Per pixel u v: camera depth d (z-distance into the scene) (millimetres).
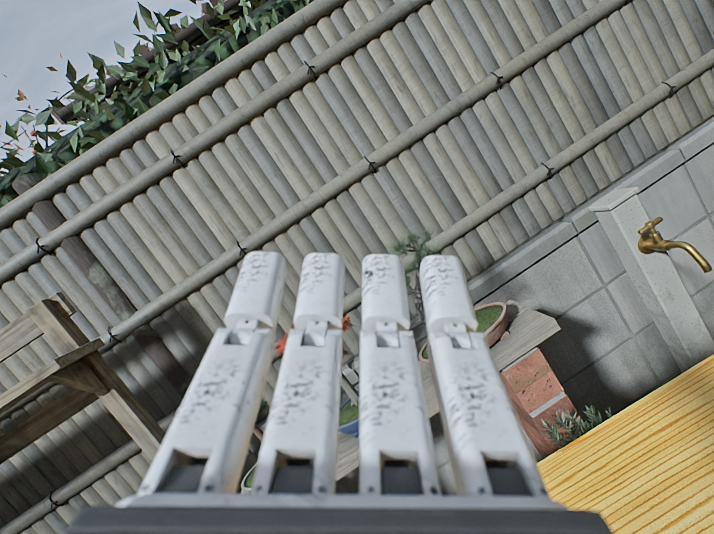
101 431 1208
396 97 1170
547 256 1237
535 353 864
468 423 84
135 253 1151
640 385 1322
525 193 1236
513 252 1254
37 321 916
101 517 53
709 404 486
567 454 542
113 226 1139
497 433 82
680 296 1053
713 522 380
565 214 1262
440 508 58
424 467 75
